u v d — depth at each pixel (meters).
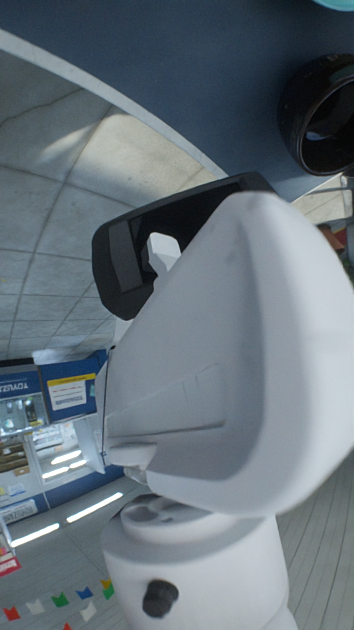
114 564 0.056
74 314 1.792
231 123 0.170
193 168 0.785
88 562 1.687
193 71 0.113
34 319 1.593
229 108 0.153
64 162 0.573
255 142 0.198
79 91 0.373
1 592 1.026
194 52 0.097
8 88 0.279
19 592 1.086
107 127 0.513
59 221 0.818
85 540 2.142
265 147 0.207
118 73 0.101
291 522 1.738
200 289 0.059
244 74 0.119
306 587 0.921
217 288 0.053
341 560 1.020
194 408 0.063
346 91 0.120
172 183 0.838
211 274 0.055
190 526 0.066
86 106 0.423
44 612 0.909
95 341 2.799
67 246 0.990
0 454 2.904
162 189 0.856
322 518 1.598
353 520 1.368
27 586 1.192
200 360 0.058
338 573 0.919
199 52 0.097
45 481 3.307
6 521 2.423
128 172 0.716
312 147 0.181
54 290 1.322
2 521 0.765
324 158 0.181
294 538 1.495
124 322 0.161
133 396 0.099
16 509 2.656
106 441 0.150
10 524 2.445
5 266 0.914
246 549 0.056
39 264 1.024
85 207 0.805
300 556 1.250
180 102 0.139
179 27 0.077
